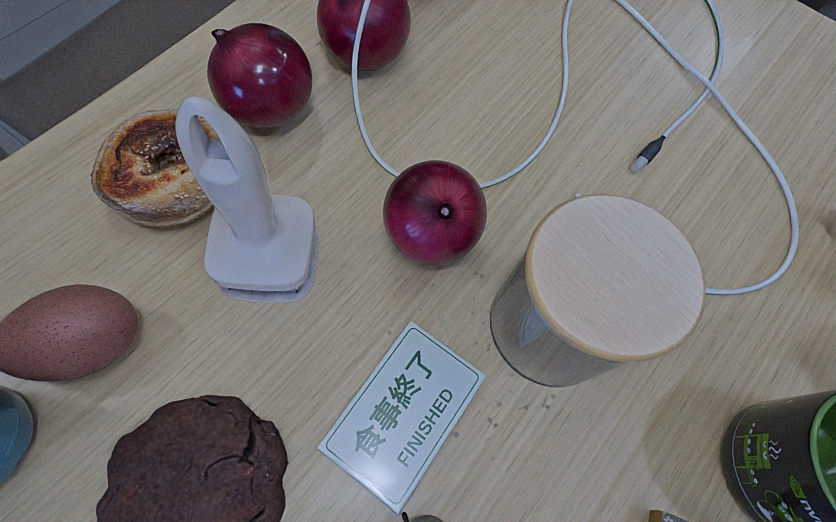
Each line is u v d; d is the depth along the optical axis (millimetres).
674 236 332
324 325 426
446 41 537
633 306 313
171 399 398
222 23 520
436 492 391
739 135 524
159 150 435
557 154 502
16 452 361
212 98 491
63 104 790
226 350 413
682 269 324
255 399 403
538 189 487
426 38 536
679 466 412
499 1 560
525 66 534
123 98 482
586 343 303
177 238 441
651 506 401
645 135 517
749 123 530
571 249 323
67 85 802
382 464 389
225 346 414
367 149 486
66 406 392
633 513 398
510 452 404
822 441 423
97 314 363
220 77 427
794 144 525
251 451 375
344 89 507
